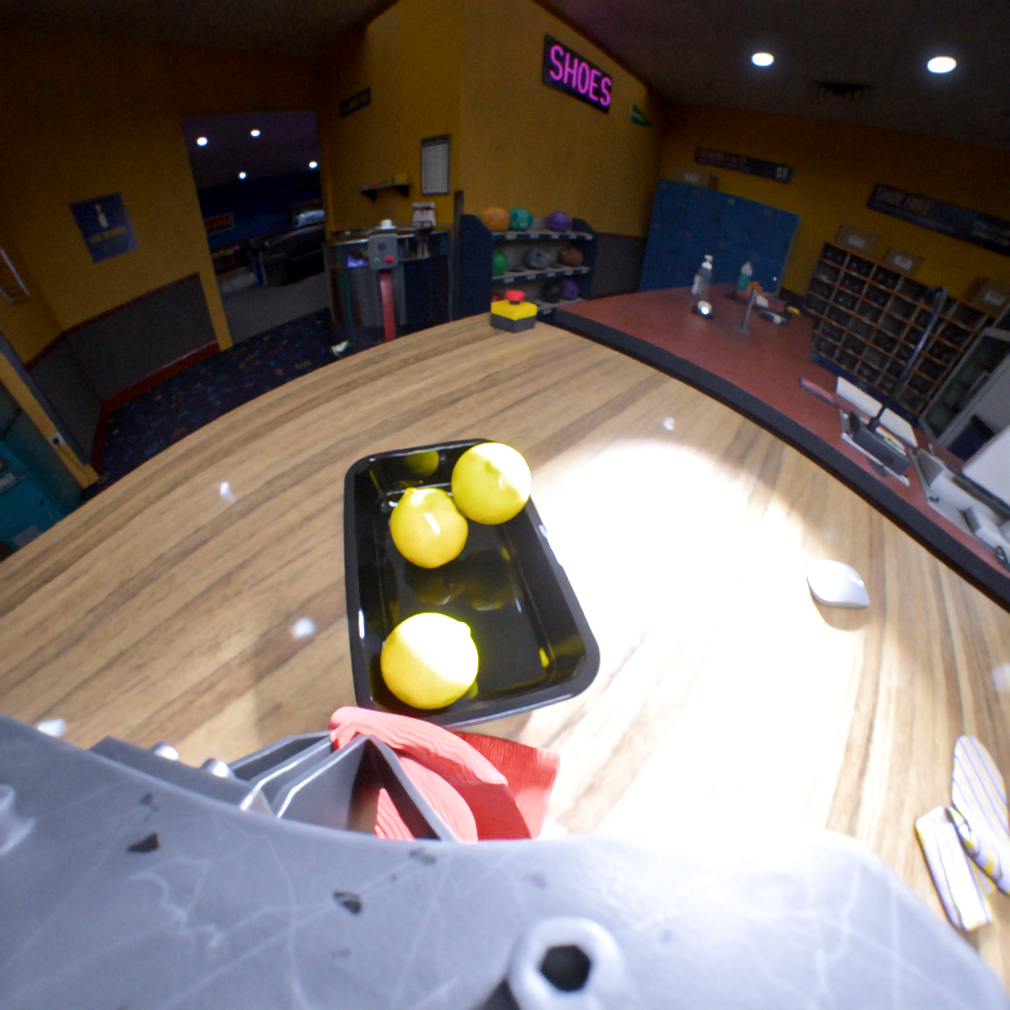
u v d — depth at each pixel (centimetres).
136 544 32.5
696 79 176.0
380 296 140.0
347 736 7.1
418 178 205.0
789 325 130.2
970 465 36.6
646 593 32.1
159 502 37.4
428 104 155.0
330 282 140.6
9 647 20.2
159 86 115.8
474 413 50.4
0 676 18.0
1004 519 35.3
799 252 260.1
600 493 40.7
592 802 20.1
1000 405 105.1
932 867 11.0
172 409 225.8
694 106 228.6
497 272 237.9
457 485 28.6
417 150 187.5
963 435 126.4
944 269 158.6
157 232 183.7
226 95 148.0
